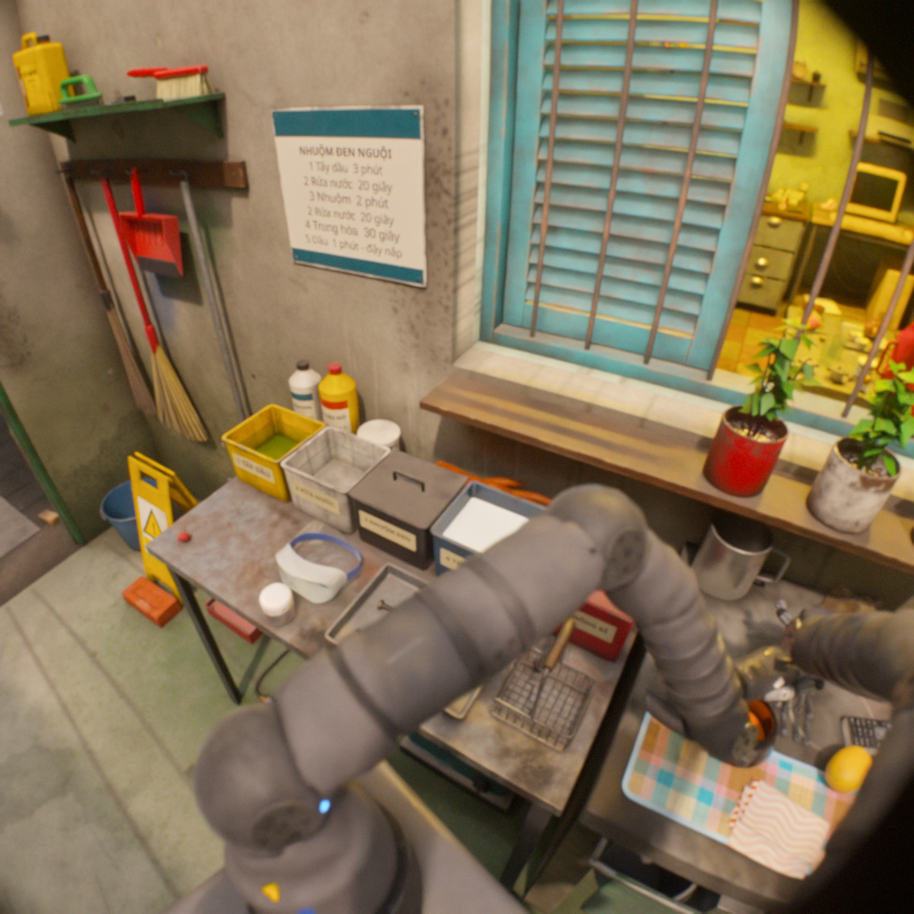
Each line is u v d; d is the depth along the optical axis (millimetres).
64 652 1828
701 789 694
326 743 386
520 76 949
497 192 1059
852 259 3623
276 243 1305
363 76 947
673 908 650
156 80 1236
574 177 1004
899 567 715
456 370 1194
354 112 993
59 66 1308
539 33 889
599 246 1048
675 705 640
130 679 1741
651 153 911
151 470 1766
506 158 1026
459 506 1093
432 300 1132
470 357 1217
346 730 389
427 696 408
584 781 1070
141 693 1700
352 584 1097
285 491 1276
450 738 839
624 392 1068
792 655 589
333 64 966
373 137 1000
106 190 1506
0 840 1311
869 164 3231
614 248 1033
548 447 993
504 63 916
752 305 3861
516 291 1197
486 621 426
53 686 1720
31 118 1337
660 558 485
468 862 499
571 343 1169
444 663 415
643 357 1105
